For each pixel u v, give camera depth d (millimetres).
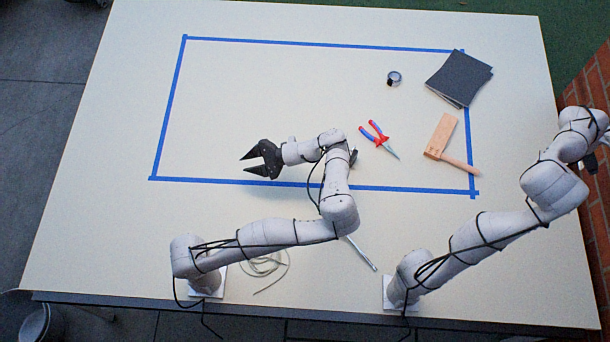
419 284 1143
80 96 2740
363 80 1882
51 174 2517
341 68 1909
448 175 1696
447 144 1752
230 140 1761
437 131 1747
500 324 1471
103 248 1577
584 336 1455
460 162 1686
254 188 1674
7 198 2456
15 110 2697
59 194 1664
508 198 1656
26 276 1535
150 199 1655
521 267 1547
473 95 1816
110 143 1755
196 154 1734
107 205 1645
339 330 2164
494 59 1928
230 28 2003
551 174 900
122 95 1851
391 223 1615
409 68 1908
